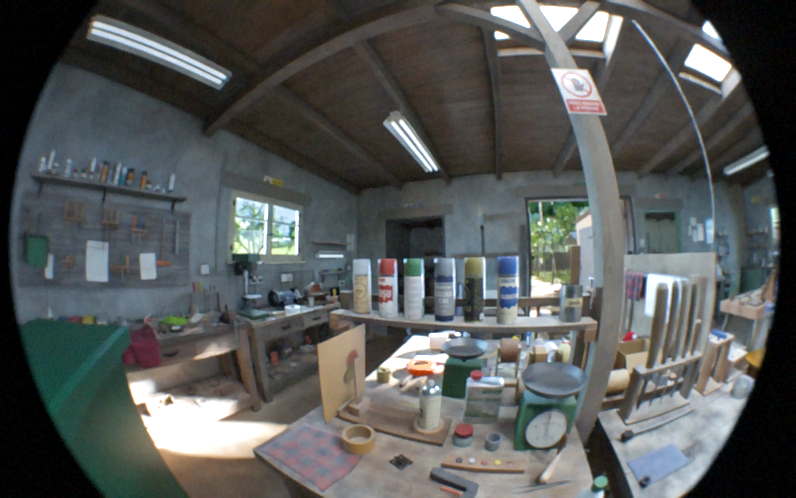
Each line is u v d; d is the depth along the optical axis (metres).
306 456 0.437
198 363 1.510
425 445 0.513
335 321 0.816
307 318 2.347
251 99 1.346
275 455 0.412
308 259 3.141
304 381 2.228
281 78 1.200
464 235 3.567
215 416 1.127
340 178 3.780
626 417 0.334
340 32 0.921
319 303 2.668
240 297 2.103
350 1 0.865
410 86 1.717
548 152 2.548
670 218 3.554
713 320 1.142
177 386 1.230
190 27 0.640
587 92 0.482
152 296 1.209
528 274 3.137
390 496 0.322
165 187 1.340
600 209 0.489
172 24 0.508
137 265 1.086
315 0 0.745
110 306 0.812
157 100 1.068
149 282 1.181
